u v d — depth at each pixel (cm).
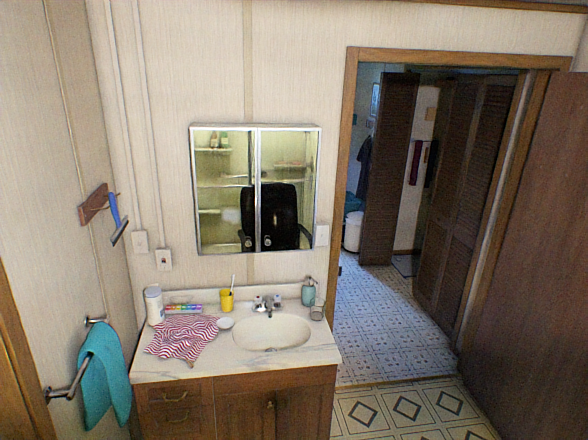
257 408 169.9
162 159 166.0
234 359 159.4
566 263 172.3
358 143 477.9
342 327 309.6
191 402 161.3
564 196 172.5
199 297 193.8
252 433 175.3
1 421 90.4
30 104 97.2
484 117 248.9
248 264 193.5
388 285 373.3
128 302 181.6
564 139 171.9
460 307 273.9
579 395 167.0
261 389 165.0
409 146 386.4
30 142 96.5
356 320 319.0
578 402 167.6
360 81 463.0
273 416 173.0
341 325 312.0
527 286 196.2
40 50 103.5
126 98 153.9
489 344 227.8
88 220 129.7
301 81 162.6
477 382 240.4
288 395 169.3
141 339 169.2
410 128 352.5
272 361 159.0
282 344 188.4
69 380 114.2
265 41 154.0
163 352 158.0
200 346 165.6
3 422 90.6
